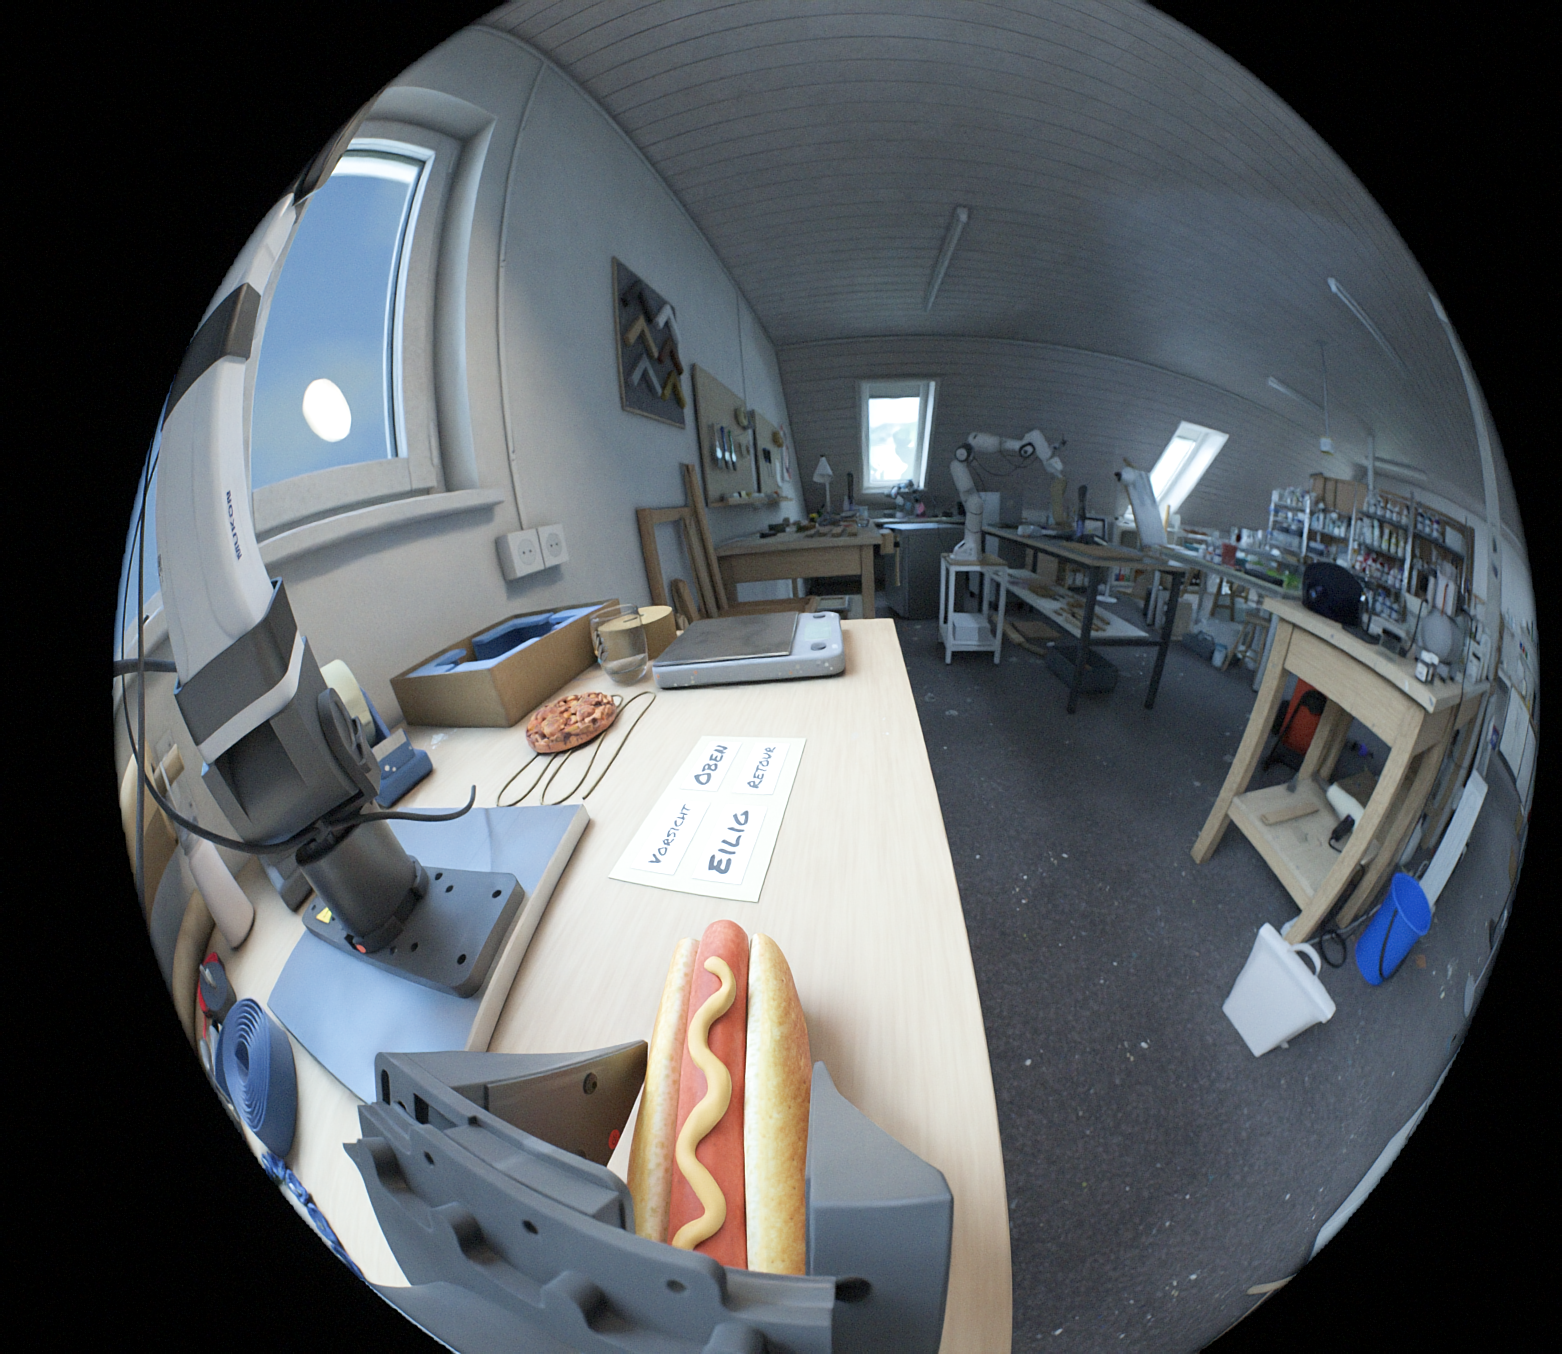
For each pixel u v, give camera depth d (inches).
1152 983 29.08
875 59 14.60
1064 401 129.24
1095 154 22.82
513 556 24.36
